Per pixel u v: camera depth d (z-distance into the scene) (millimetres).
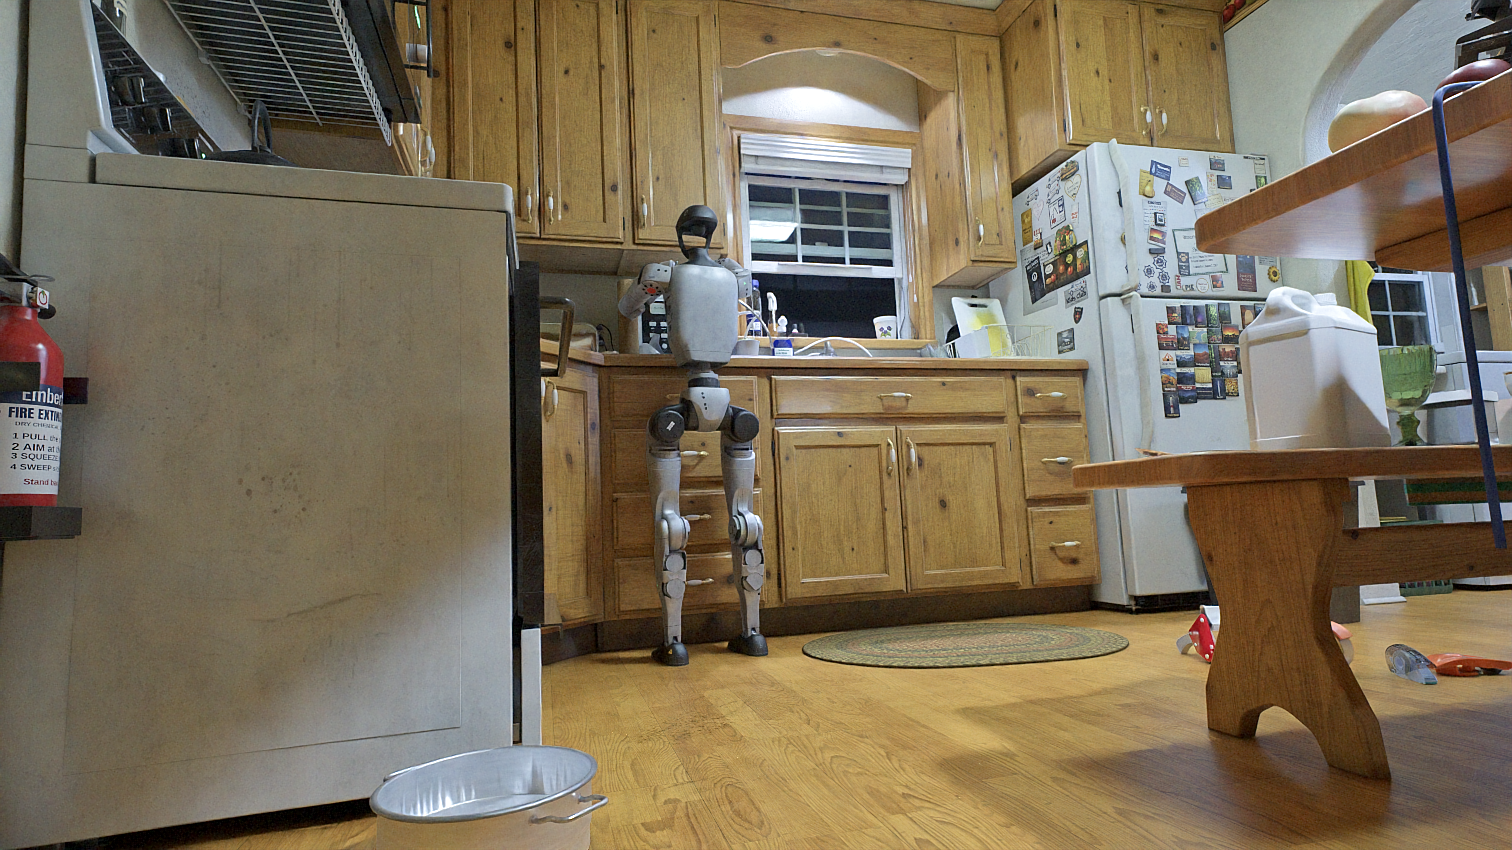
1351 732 1083
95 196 1057
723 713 1534
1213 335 2822
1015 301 3252
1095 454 2800
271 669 1043
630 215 2769
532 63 2724
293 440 1081
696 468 2398
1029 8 3087
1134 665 1830
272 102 1813
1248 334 1262
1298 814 952
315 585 1068
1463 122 723
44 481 927
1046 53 2986
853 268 3406
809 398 2524
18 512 887
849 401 2560
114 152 1072
